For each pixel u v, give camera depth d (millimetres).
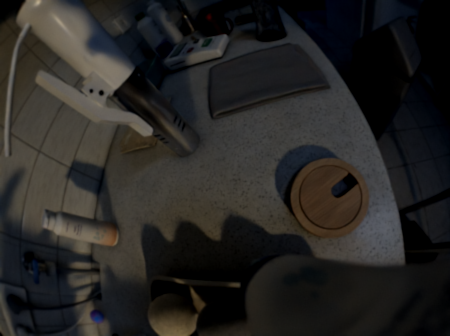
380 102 759
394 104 670
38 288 116
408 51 410
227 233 224
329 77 273
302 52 317
